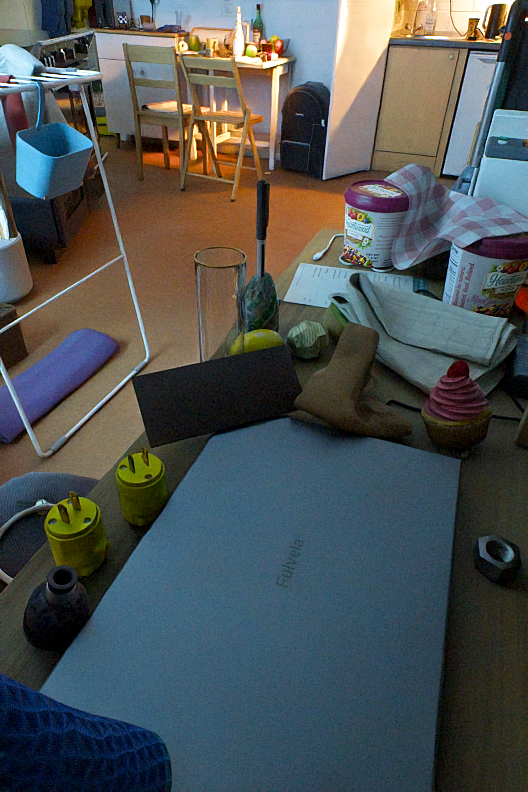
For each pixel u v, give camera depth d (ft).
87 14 17.404
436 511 1.404
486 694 1.126
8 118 4.366
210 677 1.047
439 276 2.761
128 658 1.072
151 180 12.810
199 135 14.125
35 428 5.441
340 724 0.987
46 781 0.629
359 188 2.807
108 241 9.596
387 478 1.496
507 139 3.132
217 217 10.814
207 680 1.042
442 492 1.459
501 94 5.498
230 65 10.332
